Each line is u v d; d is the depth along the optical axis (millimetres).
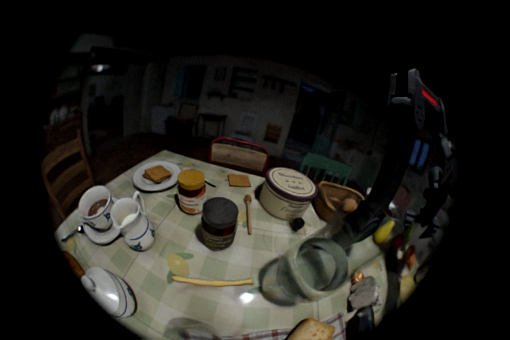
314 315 63
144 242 122
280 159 3022
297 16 624
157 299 57
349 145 2421
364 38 446
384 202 135
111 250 79
